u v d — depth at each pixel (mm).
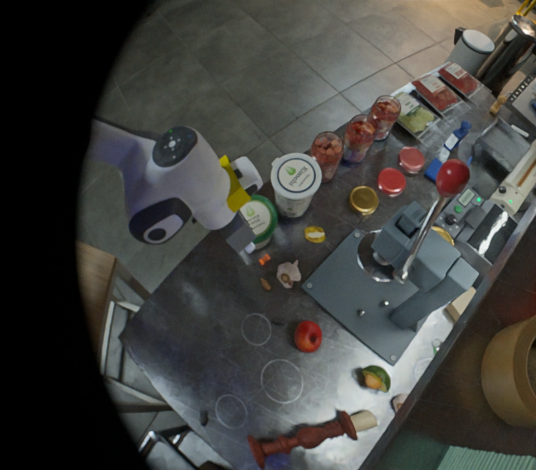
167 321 541
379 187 975
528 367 328
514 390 260
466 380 293
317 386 681
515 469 179
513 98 1786
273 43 2001
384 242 583
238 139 1637
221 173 417
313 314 746
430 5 3146
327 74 2137
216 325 610
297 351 691
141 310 508
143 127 1294
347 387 715
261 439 559
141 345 479
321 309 761
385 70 2421
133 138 316
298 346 666
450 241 866
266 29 2015
